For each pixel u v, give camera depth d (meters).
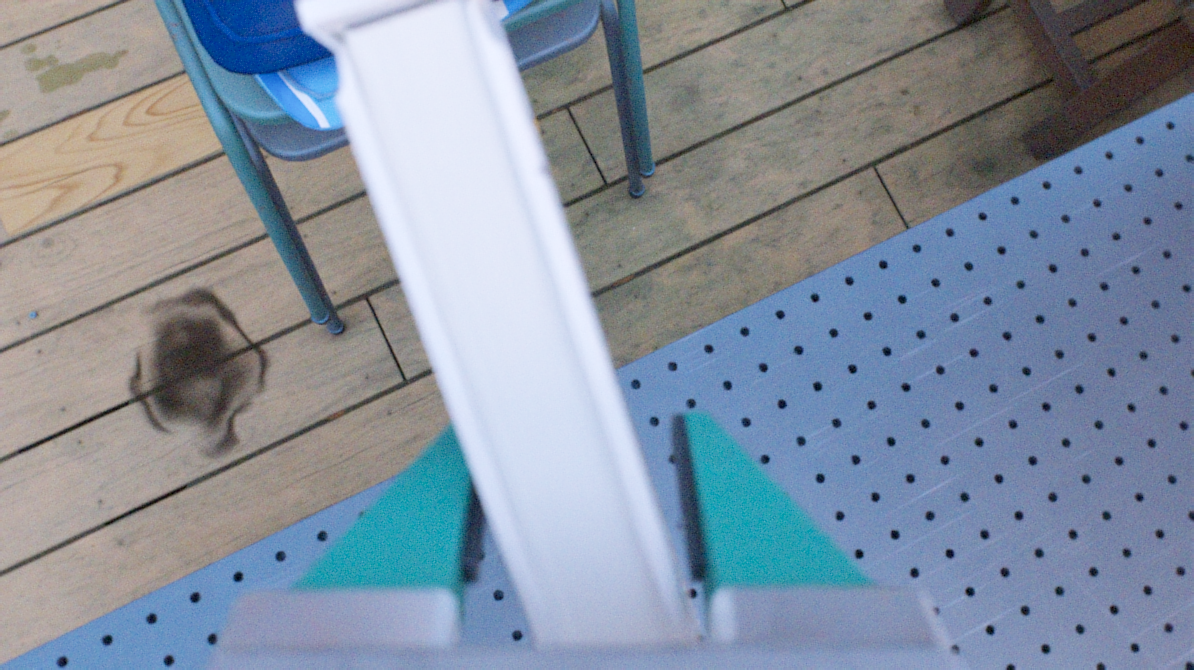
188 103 1.301
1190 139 0.576
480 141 0.100
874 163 1.378
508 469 0.107
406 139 0.099
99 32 1.309
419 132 0.099
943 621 0.512
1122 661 0.516
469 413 0.102
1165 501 0.534
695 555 0.107
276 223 0.928
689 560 0.109
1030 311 0.548
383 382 1.258
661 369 0.523
